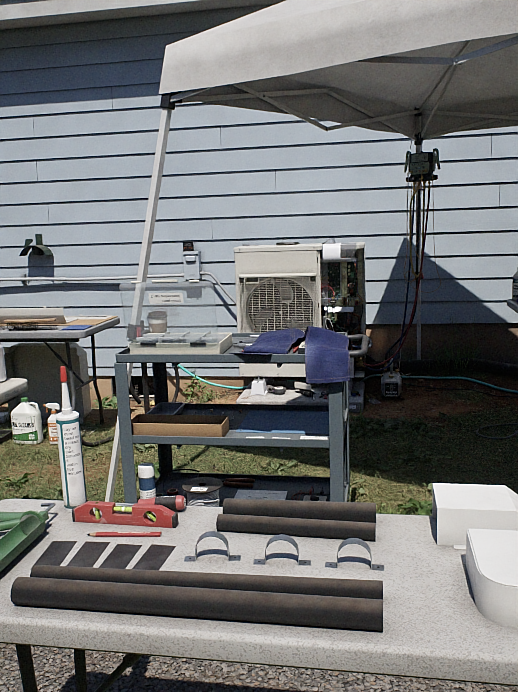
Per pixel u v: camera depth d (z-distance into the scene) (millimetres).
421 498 3247
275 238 5417
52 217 5708
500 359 5301
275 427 2693
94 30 5348
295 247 4815
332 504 1367
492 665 941
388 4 2233
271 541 1207
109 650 1049
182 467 3775
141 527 1381
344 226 5297
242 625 1034
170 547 1290
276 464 3777
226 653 1013
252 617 1029
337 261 4765
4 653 2191
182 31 5227
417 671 963
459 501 1271
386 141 5127
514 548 1101
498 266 5152
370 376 5264
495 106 4337
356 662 977
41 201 5695
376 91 4047
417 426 4302
